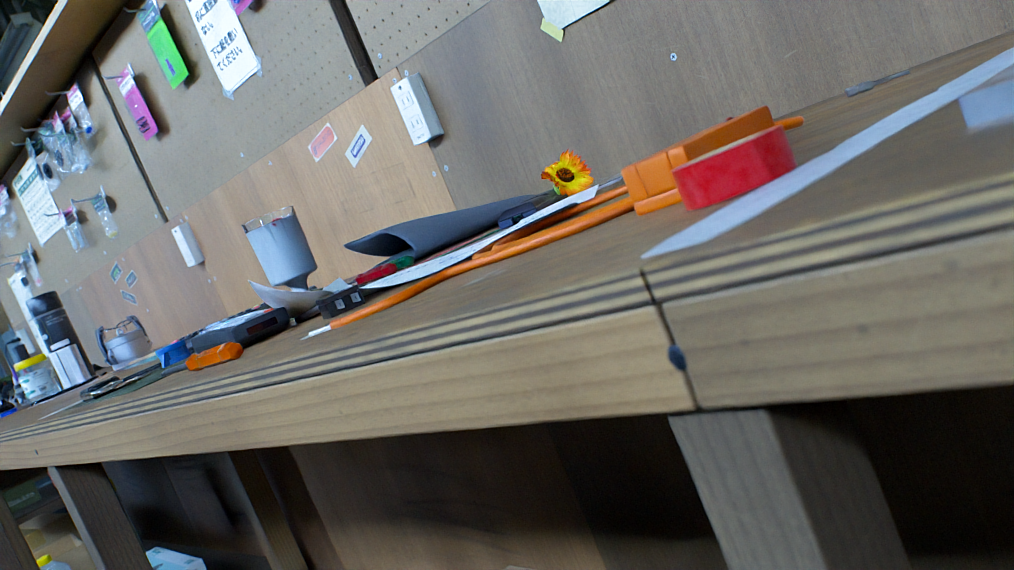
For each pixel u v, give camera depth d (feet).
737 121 1.597
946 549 3.195
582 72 3.528
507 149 3.978
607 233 1.457
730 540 1.014
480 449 5.022
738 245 0.835
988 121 0.950
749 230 0.884
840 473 0.978
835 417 0.989
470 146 4.140
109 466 10.516
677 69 3.226
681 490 4.019
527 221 2.780
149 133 6.275
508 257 1.794
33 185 8.646
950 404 2.982
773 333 0.847
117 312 8.333
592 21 3.406
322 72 4.726
